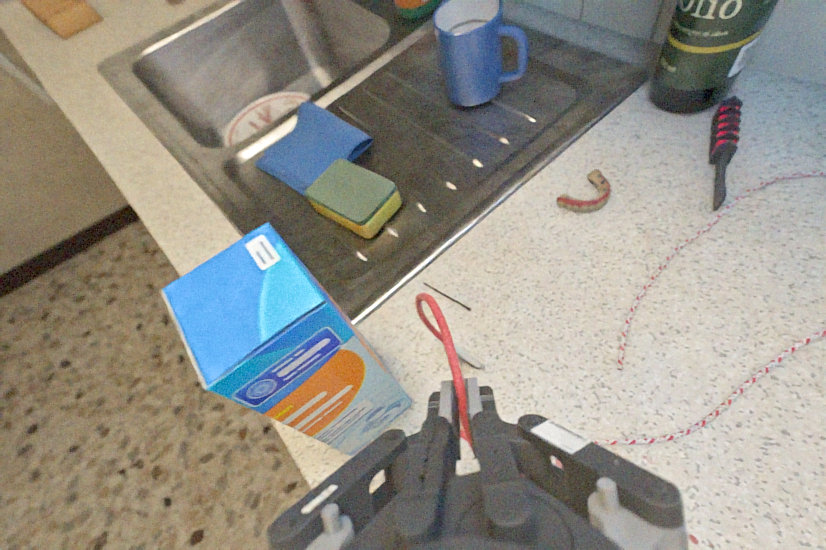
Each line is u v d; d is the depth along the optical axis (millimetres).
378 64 649
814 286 357
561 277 401
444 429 176
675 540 128
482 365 372
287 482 1233
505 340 379
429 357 385
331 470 352
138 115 684
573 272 402
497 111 546
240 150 598
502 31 491
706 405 326
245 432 1336
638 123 481
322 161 545
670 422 324
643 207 424
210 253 510
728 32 402
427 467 147
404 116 577
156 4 873
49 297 1800
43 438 1471
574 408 340
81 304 1750
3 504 1384
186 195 573
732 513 293
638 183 440
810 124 436
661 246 398
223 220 535
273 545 137
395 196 475
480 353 378
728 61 424
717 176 418
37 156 1654
